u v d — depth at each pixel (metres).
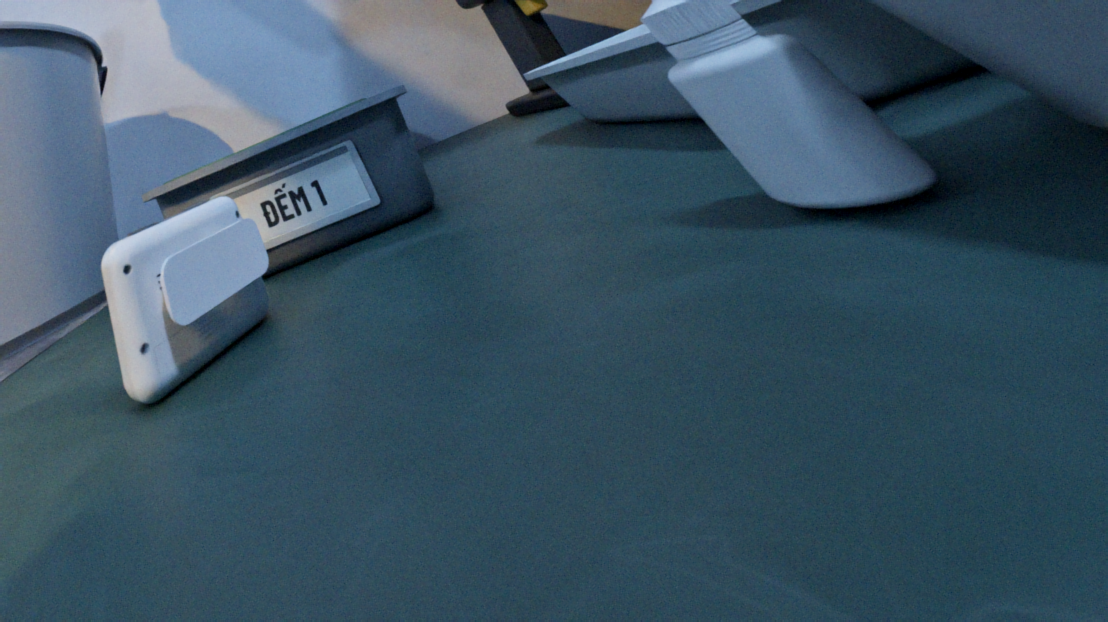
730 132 0.088
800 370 0.052
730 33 0.088
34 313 0.282
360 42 0.551
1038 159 0.071
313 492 0.065
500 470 0.056
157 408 0.114
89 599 0.062
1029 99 0.089
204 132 0.568
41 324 0.282
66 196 0.333
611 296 0.081
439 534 0.051
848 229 0.073
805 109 0.079
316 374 0.098
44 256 0.301
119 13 0.671
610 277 0.088
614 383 0.062
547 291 0.092
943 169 0.078
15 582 0.072
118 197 0.571
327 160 0.205
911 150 0.074
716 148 0.131
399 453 0.065
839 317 0.057
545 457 0.055
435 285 0.118
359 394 0.084
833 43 0.117
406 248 0.159
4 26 0.350
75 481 0.095
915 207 0.071
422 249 0.151
